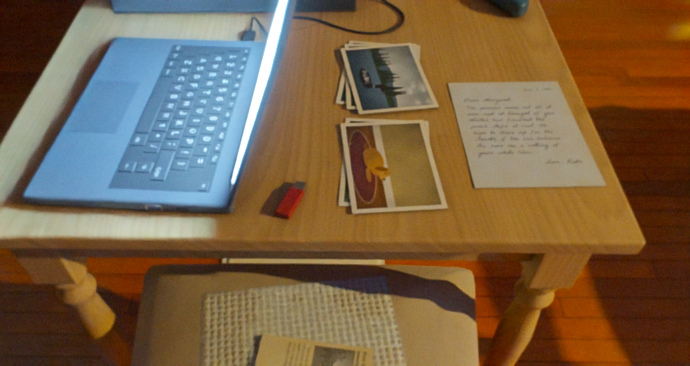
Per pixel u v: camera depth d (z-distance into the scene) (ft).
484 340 4.370
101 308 2.786
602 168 2.242
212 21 2.959
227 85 2.501
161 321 2.765
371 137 2.350
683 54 6.920
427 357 2.613
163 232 2.026
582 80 6.570
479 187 2.166
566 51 6.961
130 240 2.016
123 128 2.316
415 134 2.363
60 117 2.446
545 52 2.774
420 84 2.581
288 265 3.024
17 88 6.463
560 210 2.096
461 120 2.431
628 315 4.516
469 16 2.994
